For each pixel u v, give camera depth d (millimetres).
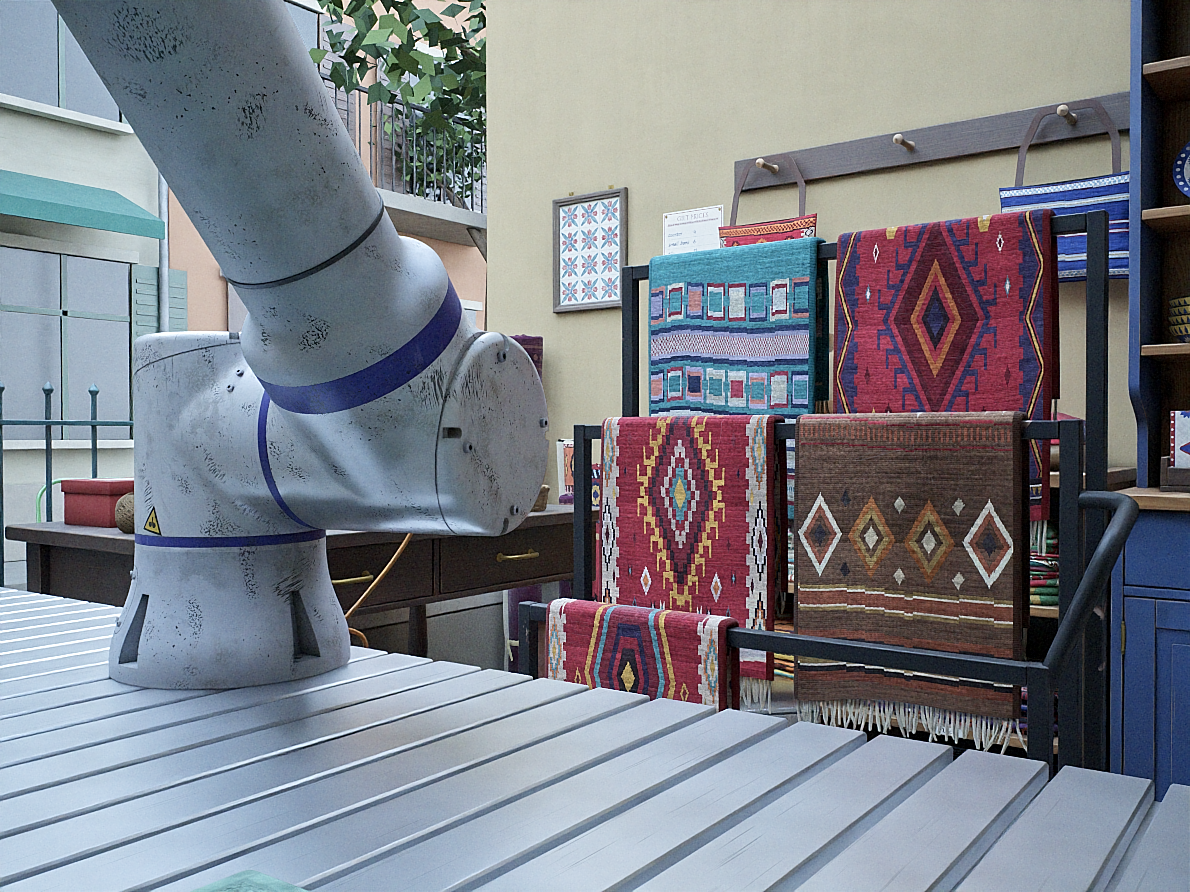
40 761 649
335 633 910
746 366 1587
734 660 1351
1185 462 2111
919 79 2735
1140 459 2285
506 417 815
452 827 550
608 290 3328
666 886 467
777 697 2226
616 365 3324
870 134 2816
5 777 619
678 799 579
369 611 2136
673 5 3180
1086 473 1318
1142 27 2187
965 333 1392
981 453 1254
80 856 507
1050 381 1329
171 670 833
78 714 759
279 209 652
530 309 3533
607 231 3328
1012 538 1234
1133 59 2192
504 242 3598
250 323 744
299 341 710
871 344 1465
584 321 3398
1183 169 2267
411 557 2227
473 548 2378
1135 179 2193
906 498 1306
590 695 812
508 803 586
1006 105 2606
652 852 506
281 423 804
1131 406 2449
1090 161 2494
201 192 643
